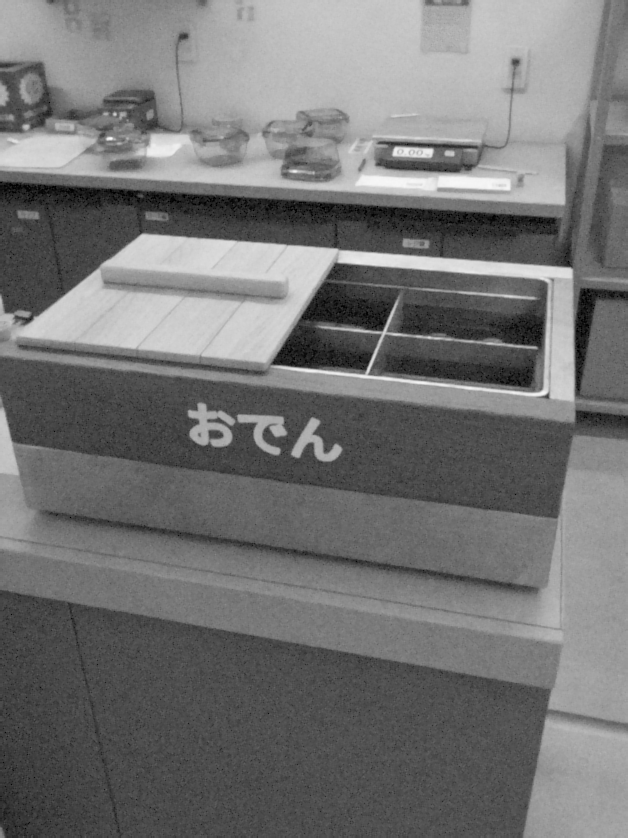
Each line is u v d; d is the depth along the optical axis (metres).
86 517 1.049
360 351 1.044
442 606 0.910
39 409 0.955
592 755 1.679
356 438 0.870
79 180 2.453
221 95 2.873
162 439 0.934
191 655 1.057
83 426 0.952
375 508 0.910
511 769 1.020
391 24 2.631
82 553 0.991
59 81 2.987
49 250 2.641
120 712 1.154
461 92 2.682
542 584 0.907
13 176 2.499
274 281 1.013
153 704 1.127
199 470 0.944
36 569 1.004
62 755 1.242
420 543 0.919
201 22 2.767
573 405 0.826
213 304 1.012
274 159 2.561
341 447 0.880
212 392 0.885
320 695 1.036
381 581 0.944
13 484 1.110
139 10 2.796
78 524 1.037
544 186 2.290
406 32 2.632
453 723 1.004
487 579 0.922
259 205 2.402
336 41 2.696
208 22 2.762
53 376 0.926
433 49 2.637
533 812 1.576
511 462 0.840
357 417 0.857
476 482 0.862
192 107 2.918
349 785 1.112
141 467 0.962
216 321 0.971
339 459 0.889
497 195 2.226
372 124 2.799
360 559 0.952
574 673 1.856
